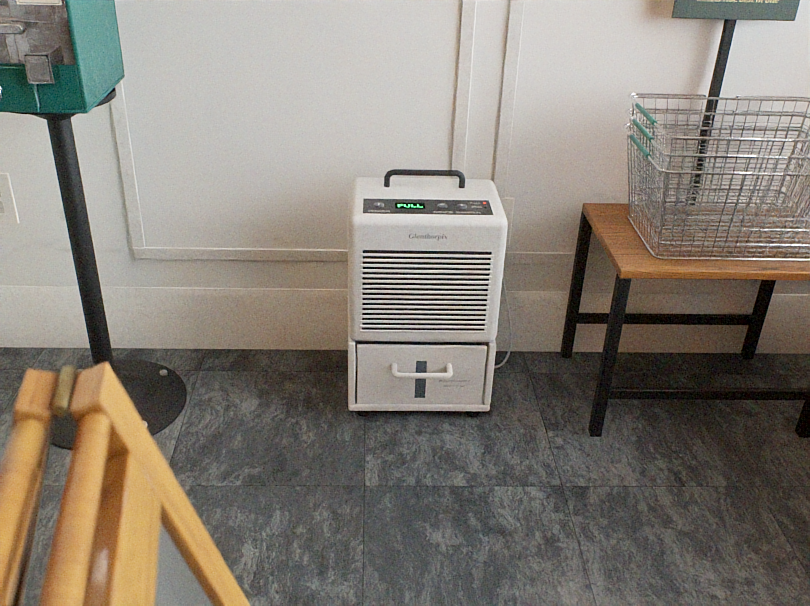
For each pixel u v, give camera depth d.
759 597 1.438
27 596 1.394
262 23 1.696
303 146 1.831
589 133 1.836
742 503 1.643
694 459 1.756
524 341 2.093
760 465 1.746
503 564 1.486
